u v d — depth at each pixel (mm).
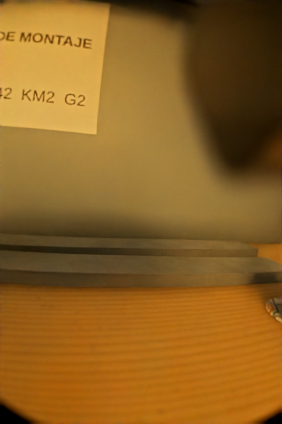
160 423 66
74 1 286
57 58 289
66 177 306
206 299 166
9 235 257
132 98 317
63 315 129
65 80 294
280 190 385
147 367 94
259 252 321
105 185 318
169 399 77
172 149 336
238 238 373
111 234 325
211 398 78
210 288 186
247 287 192
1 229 292
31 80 284
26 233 300
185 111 335
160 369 93
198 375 91
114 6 299
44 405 67
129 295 164
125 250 251
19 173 292
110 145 315
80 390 78
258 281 200
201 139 344
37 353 95
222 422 65
